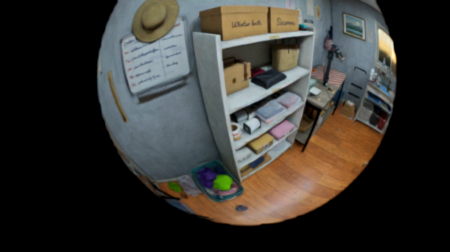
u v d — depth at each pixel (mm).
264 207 823
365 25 1519
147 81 735
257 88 953
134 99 688
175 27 757
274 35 769
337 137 1692
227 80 831
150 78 747
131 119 680
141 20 555
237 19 640
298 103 1346
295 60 1190
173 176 1076
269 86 933
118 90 563
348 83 2324
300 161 1475
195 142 1158
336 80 1687
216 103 795
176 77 876
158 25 632
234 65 862
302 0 1448
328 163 1279
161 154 929
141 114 749
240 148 1208
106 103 435
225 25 610
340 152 1374
